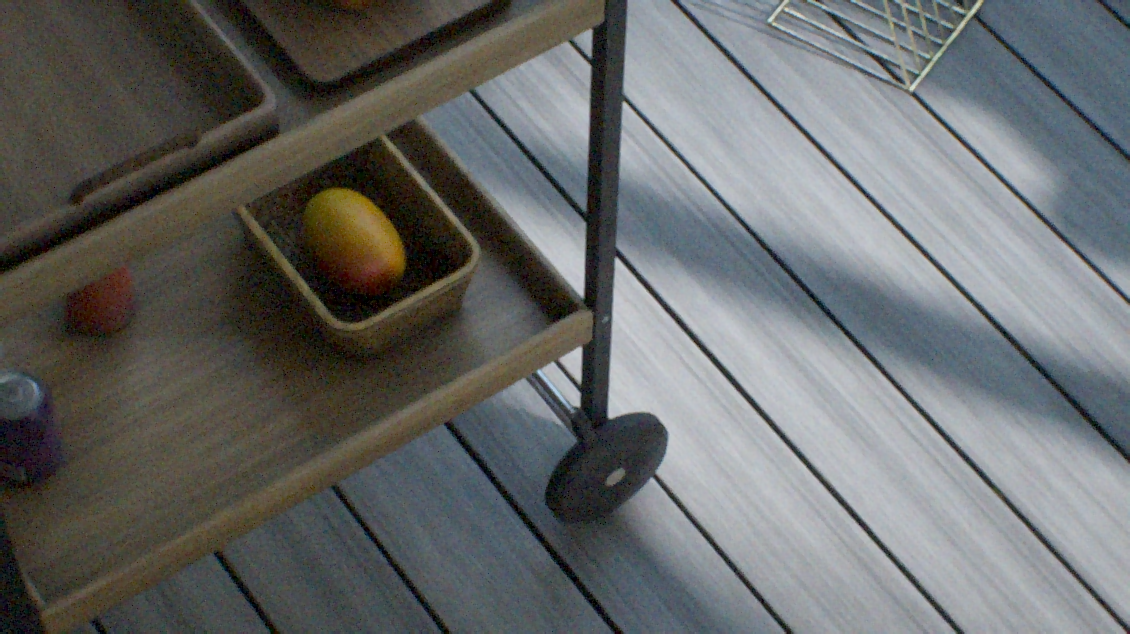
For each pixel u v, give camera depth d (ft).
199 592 8.716
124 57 6.749
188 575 8.756
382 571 8.774
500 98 10.061
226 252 8.296
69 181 6.495
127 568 7.455
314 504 8.933
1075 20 10.345
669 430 9.134
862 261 9.598
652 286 9.519
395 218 8.351
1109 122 10.021
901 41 10.265
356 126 6.590
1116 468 9.058
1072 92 10.113
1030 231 9.692
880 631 8.656
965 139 9.962
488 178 9.819
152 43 6.779
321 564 8.788
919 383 9.267
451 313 8.127
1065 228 9.702
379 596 8.715
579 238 9.650
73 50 6.762
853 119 10.017
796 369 9.298
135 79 6.703
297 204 8.391
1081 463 9.069
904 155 9.910
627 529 8.885
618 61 7.114
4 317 6.276
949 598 8.734
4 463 7.642
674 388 9.244
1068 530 8.902
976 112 10.045
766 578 8.774
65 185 6.488
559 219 9.703
